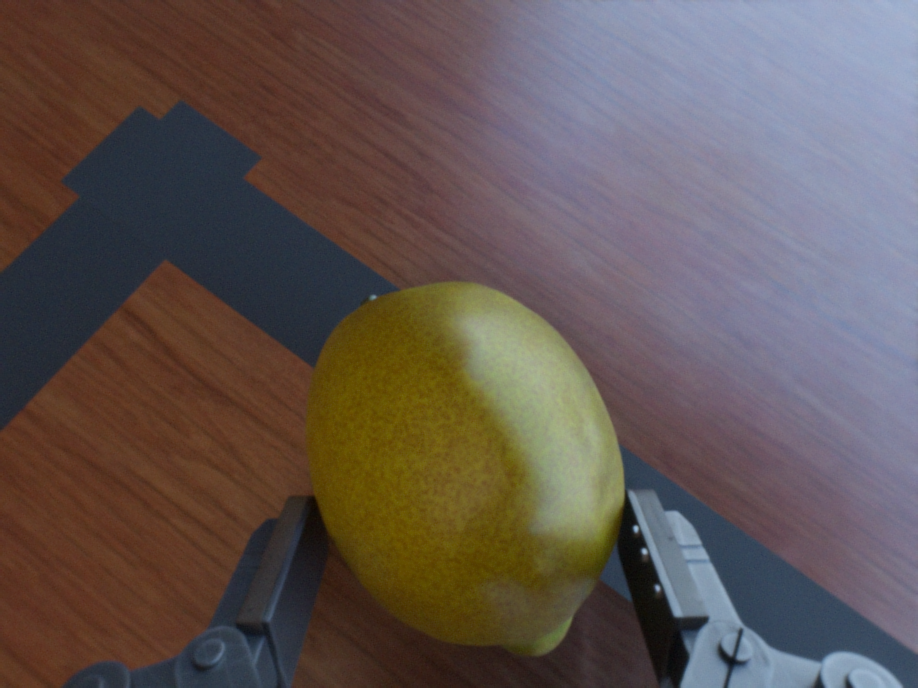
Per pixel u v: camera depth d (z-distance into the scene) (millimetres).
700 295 195
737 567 173
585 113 210
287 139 200
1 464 168
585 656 164
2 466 167
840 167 211
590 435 119
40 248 185
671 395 185
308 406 130
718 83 217
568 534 109
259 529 130
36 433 170
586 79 214
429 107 207
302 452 174
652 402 184
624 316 191
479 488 105
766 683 89
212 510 168
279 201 194
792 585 172
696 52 220
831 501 180
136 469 170
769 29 225
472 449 106
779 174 209
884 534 178
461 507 105
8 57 202
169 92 202
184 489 169
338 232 193
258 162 197
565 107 210
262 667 103
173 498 168
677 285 195
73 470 168
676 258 198
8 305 179
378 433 110
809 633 169
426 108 207
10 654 156
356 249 191
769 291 197
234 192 194
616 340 189
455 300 125
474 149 204
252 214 192
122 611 160
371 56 211
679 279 196
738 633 95
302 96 205
